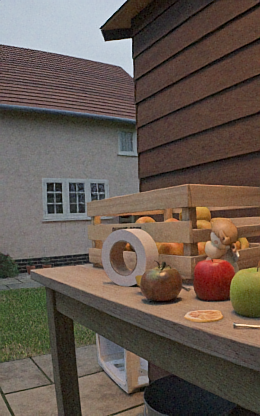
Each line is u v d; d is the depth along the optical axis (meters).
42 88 7.557
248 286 0.403
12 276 6.178
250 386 0.362
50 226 7.004
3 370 1.974
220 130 1.164
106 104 8.092
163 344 0.506
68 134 7.315
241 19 1.044
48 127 7.067
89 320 0.734
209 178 1.219
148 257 0.651
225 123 1.144
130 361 1.641
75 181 7.369
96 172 7.650
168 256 0.701
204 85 1.215
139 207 0.787
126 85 9.959
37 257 6.815
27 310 3.508
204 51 1.203
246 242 0.840
